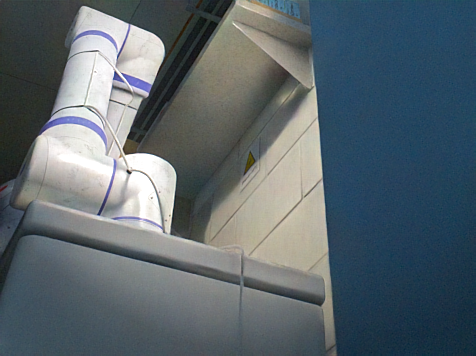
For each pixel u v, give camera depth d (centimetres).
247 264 117.1
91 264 102.9
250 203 196.6
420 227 43.0
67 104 155.6
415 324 40.0
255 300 112.8
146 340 98.9
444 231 40.8
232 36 196.2
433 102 47.0
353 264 48.4
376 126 52.8
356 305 46.1
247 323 109.0
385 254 45.3
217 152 230.2
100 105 160.6
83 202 136.1
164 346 99.6
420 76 49.8
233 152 227.0
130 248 108.2
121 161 147.2
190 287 108.5
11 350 89.0
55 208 106.5
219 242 207.2
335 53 65.1
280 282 117.9
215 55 200.9
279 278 118.4
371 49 58.6
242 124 221.3
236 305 110.4
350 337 45.4
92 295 99.6
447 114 45.0
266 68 205.0
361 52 60.1
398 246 44.4
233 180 216.8
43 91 339.2
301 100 191.5
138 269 106.2
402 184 46.6
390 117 51.4
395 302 42.5
